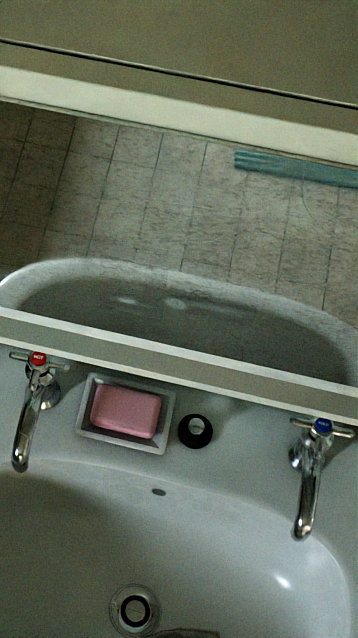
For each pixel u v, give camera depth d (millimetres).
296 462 1475
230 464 1486
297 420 1384
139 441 1495
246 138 701
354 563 1418
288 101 682
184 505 1529
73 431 1516
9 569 1557
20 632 1519
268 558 1533
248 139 701
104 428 1508
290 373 1005
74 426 1519
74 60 703
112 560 1567
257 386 1137
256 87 687
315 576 1481
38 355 1430
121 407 1496
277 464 1484
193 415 1513
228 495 1467
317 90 683
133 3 722
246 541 1538
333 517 1447
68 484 1560
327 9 714
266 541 1519
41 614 1533
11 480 1547
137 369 1152
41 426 1521
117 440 1494
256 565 1542
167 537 1569
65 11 720
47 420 1525
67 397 1540
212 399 1532
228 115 684
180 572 1555
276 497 1463
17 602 1538
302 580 1504
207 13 716
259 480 1474
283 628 1501
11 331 1177
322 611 1466
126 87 691
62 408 1532
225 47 702
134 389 1531
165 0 722
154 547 1569
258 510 1464
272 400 1130
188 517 1549
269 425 1511
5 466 1512
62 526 1585
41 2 725
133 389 1531
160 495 1519
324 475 1475
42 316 1039
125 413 1492
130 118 715
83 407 1518
